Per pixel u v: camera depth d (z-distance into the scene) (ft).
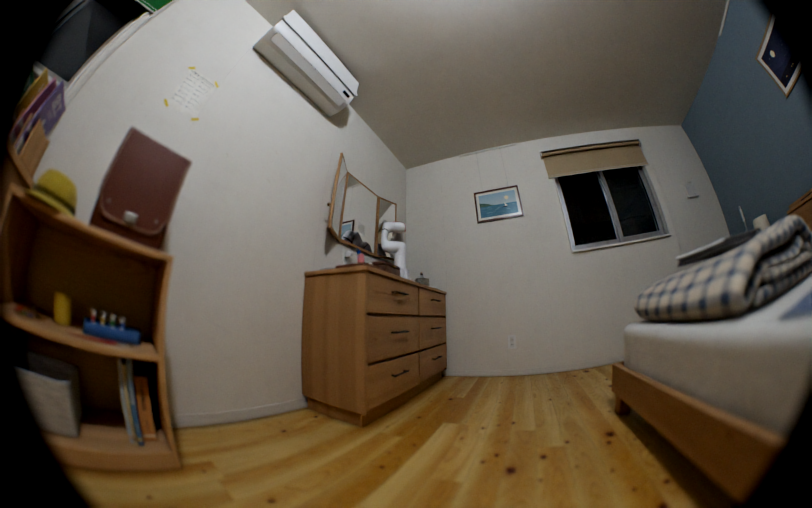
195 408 1.652
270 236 3.479
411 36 4.080
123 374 0.721
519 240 6.631
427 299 5.534
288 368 3.275
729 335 0.521
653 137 5.224
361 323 3.271
